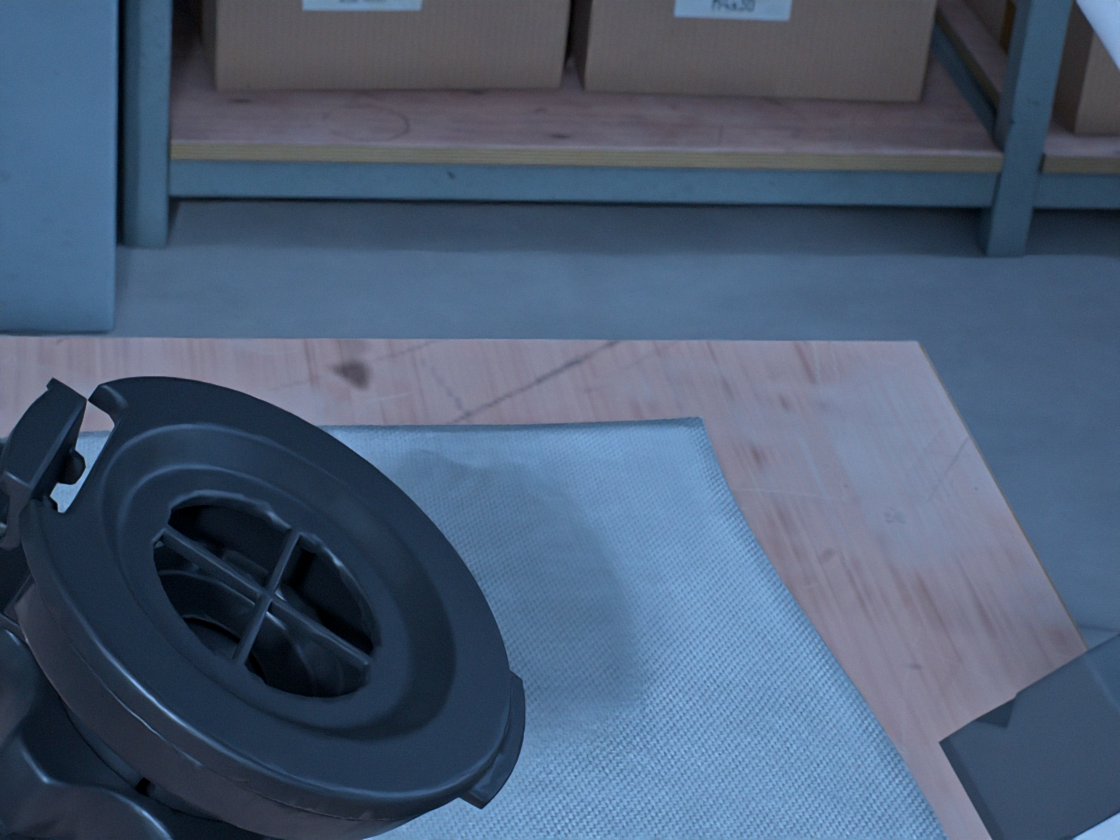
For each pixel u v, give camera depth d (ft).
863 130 7.779
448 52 7.707
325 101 7.628
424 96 7.718
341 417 1.649
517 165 7.513
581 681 1.432
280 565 0.910
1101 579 6.441
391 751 0.861
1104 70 7.786
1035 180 7.789
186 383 0.936
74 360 1.681
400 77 7.714
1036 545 6.548
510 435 1.646
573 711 1.408
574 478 1.609
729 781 1.368
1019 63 7.606
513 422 1.661
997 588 1.547
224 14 7.507
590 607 1.493
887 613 1.515
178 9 8.116
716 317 7.426
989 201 7.812
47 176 6.799
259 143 7.361
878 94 7.949
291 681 0.930
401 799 0.848
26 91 6.678
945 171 7.717
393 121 7.551
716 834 1.331
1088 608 6.327
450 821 1.322
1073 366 7.359
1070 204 7.857
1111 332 7.553
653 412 1.687
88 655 0.819
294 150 7.386
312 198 7.847
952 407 1.726
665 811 1.343
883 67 7.907
